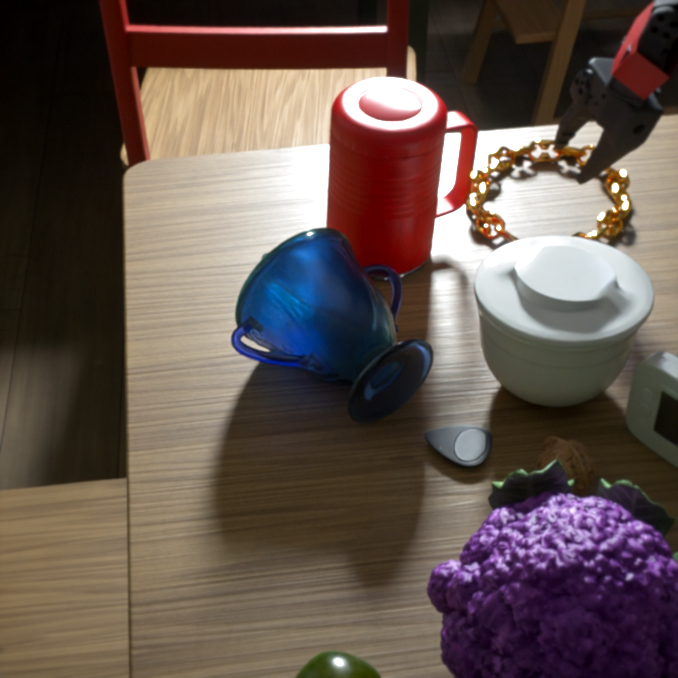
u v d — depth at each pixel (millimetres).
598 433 851
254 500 808
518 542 637
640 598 611
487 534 661
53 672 1054
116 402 1971
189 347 928
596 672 605
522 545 632
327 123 1751
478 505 802
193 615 738
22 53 2901
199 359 917
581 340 790
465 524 790
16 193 2442
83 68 2840
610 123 951
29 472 1856
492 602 624
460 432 845
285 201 1078
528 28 2268
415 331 938
